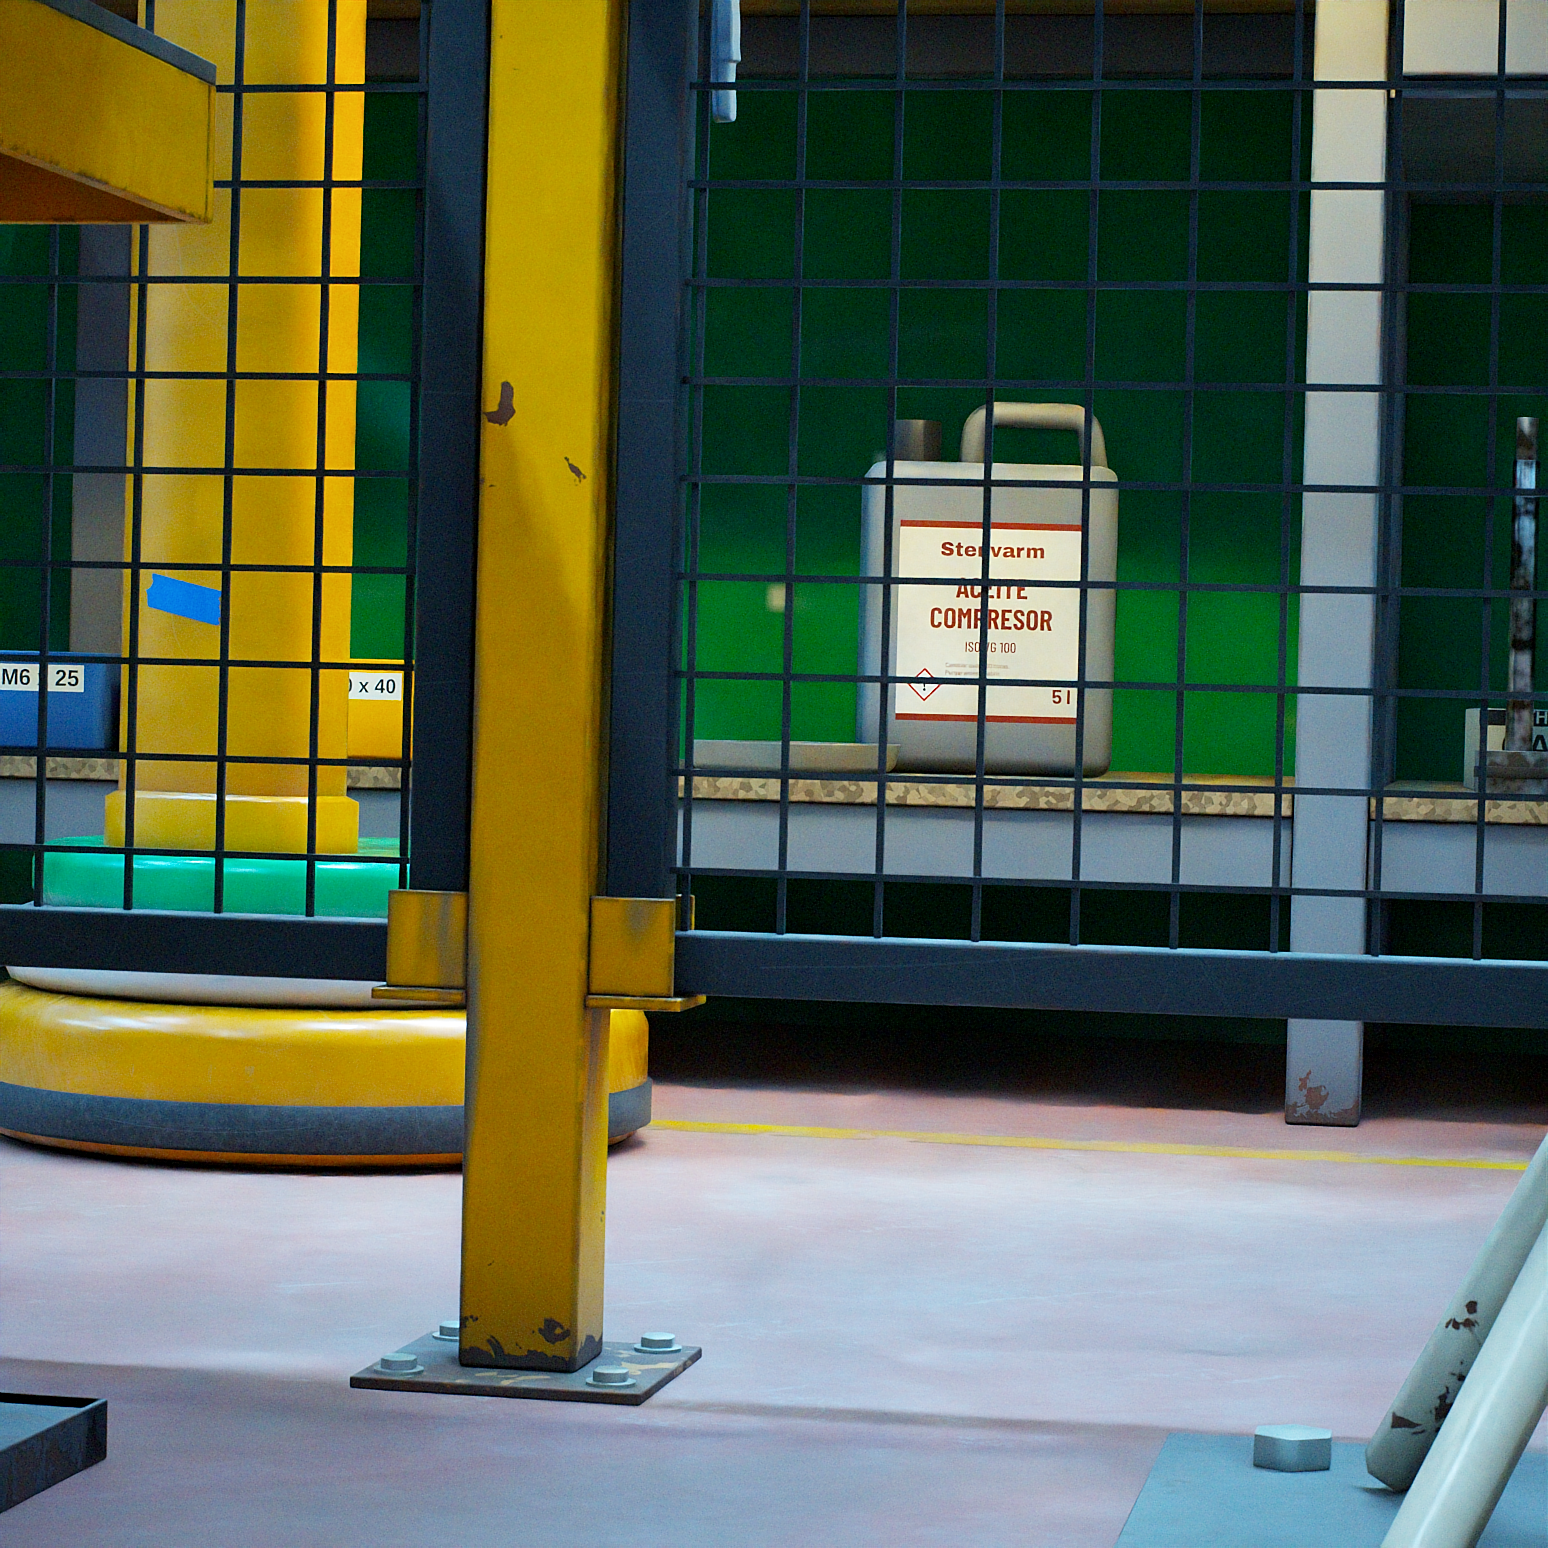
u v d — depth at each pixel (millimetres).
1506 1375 1097
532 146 1590
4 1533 1287
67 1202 2113
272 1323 1730
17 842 2855
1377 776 1556
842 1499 1381
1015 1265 1972
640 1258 1963
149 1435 1463
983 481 1580
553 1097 1594
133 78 1331
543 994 1594
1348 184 1551
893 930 3390
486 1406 1543
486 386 1595
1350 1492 1390
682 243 1595
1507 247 3285
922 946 1578
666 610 1595
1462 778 3298
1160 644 3344
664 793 1597
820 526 3397
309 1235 2012
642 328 1595
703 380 1601
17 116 1230
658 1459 1445
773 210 3400
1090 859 2710
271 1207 2117
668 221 1593
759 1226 2094
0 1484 1316
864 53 3308
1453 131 2803
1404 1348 1742
